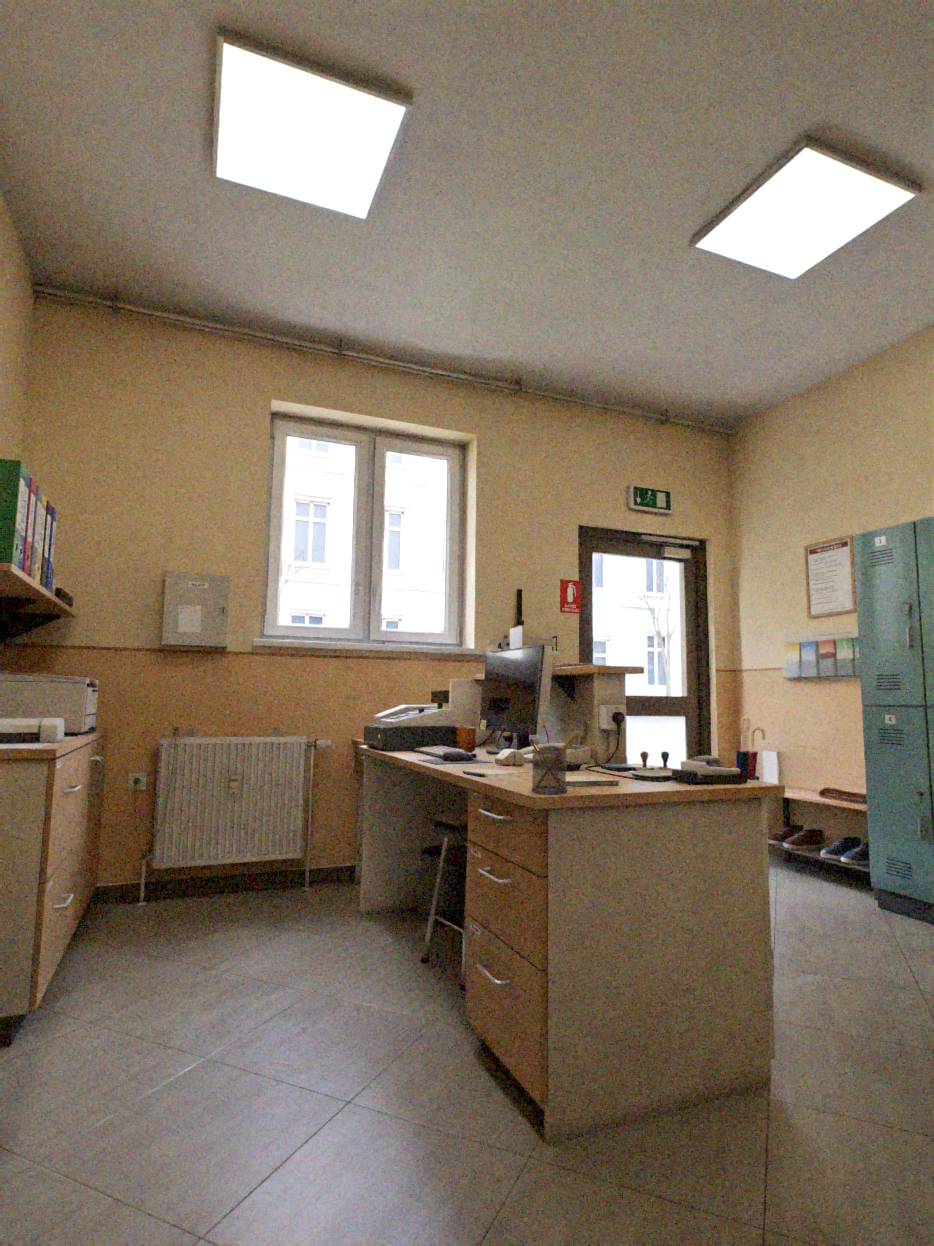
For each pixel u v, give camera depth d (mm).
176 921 2890
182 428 3464
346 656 3672
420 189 2633
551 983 1503
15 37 2044
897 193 2581
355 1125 1524
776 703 4339
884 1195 1327
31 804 1919
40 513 2328
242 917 2954
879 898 3201
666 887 1643
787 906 3213
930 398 3523
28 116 2323
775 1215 1271
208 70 2144
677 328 3588
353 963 2456
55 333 3284
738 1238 1216
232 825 3261
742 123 2315
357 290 3289
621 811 1616
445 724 2891
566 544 4278
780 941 2738
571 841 1557
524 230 2855
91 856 2868
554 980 1507
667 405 4520
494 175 2558
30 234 2918
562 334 3661
